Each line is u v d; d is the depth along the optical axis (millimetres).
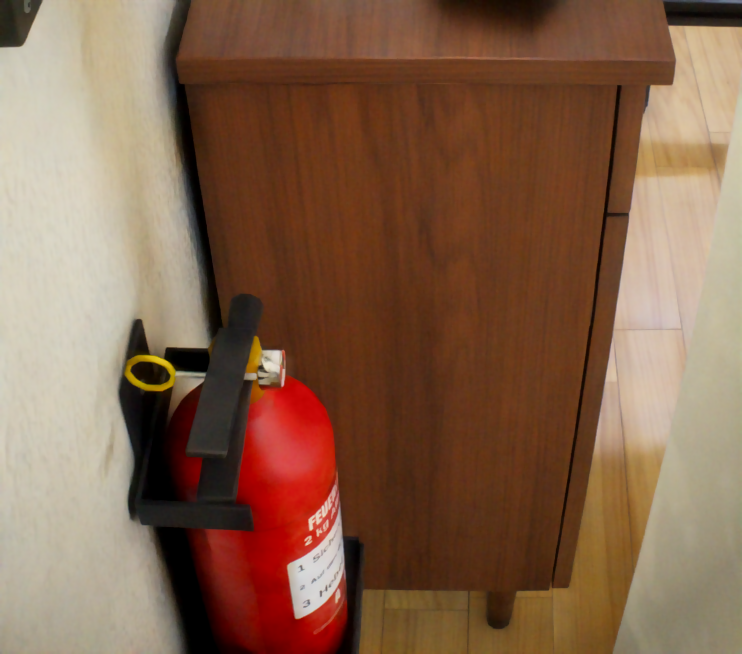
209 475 711
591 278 974
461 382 1064
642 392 1635
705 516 198
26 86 592
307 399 819
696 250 1821
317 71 852
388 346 1041
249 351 754
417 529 1211
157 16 866
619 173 907
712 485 194
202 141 918
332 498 835
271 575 836
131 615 779
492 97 872
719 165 1954
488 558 1237
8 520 557
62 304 649
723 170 1945
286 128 904
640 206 1899
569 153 898
